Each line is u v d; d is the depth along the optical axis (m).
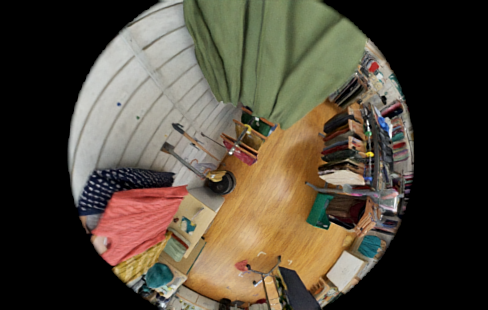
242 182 1.682
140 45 0.107
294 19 0.081
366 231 0.439
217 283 1.134
